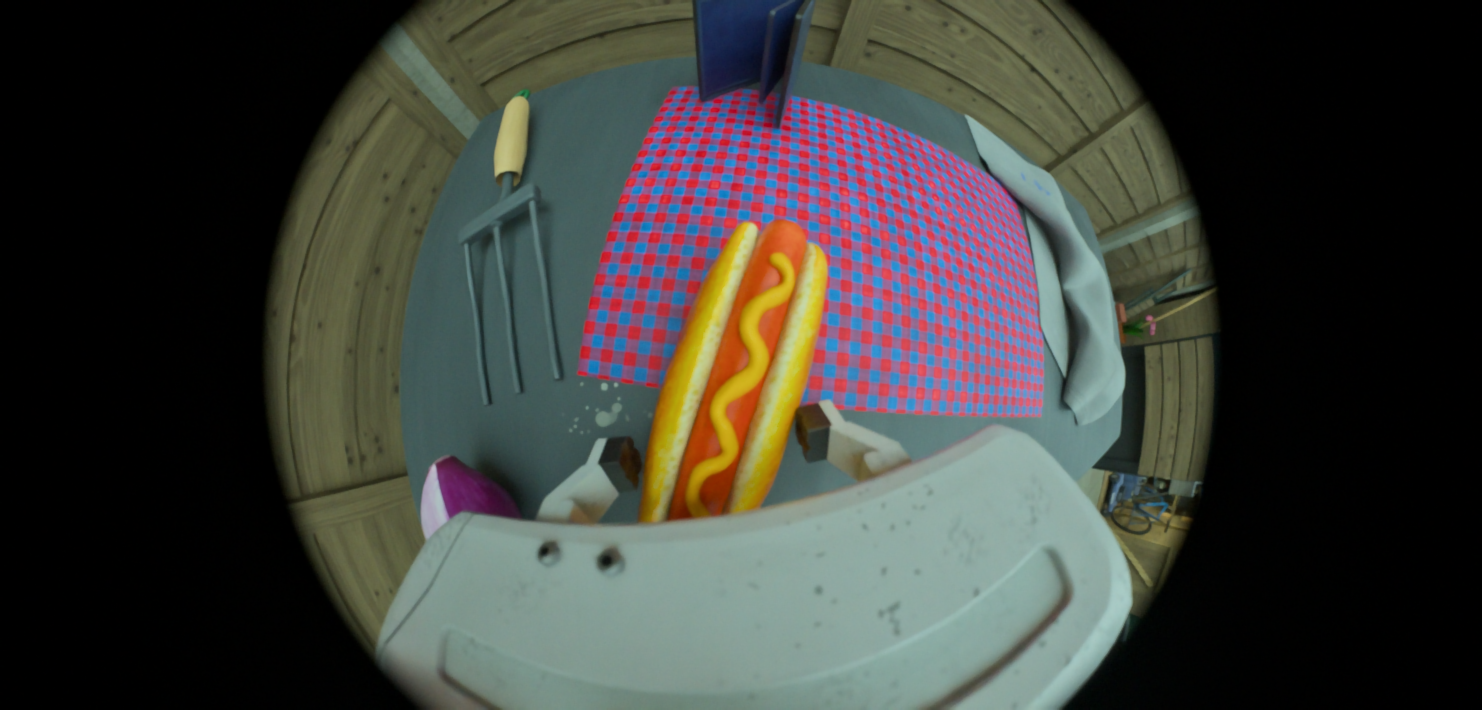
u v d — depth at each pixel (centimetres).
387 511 10.6
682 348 9.6
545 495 12.3
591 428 13.0
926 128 16.9
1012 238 15.9
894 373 13.9
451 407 12.3
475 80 13.0
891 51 18.4
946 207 15.5
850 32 16.4
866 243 14.6
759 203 14.4
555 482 12.5
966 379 14.1
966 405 14.0
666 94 15.6
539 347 13.2
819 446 9.1
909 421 13.9
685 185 14.3
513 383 12.3
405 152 10.5
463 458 12.0
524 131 12.7
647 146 14.6
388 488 11.7
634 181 14.2
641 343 13.3
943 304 14.5
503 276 12.6
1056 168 23.0
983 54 12.0
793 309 9.4
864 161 15.3
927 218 15.2
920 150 16.0
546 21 10.5
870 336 14.0
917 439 13.8
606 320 13.3
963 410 13.9
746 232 9.3
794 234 8.9
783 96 12.1
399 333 17.6
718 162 14.6
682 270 13.8
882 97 17.0
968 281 14.9
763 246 9.0
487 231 12.1
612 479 8.6
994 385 14.2
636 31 16.9
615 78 15.8
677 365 9.5
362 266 9.7
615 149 14.7
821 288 9.7
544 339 13.3
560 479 12.5
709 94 14.8
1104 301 11.4
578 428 12.9
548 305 13.0
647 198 14.2
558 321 13.4
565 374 13.2
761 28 10.2
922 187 15.5
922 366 14.0
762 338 8.8
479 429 12.4
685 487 8.5
